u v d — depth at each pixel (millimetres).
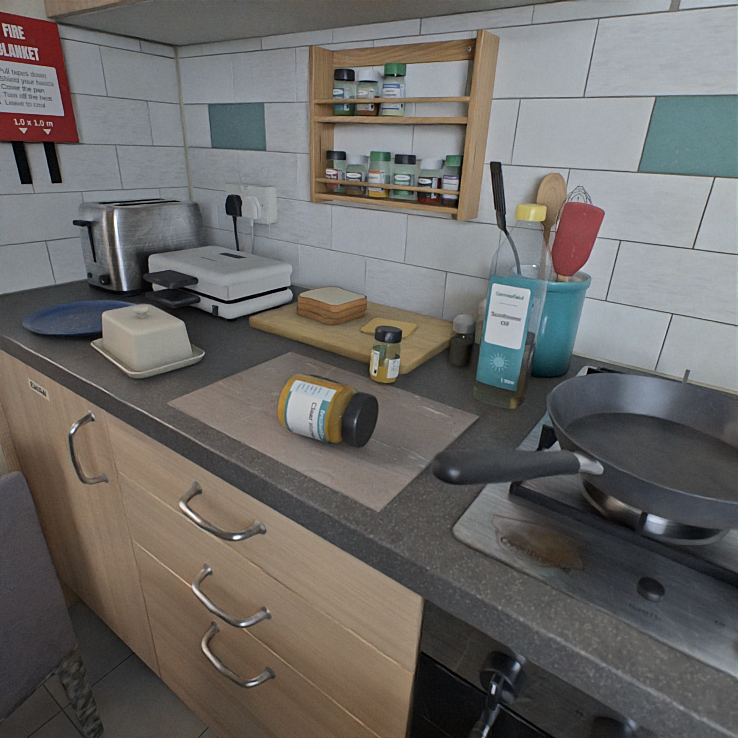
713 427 549
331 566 563
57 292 1115
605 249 809
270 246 1260
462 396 722
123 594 1044
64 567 1257
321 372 772
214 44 1155
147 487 794
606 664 350
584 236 675
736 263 715
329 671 642
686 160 711
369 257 1094
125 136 1199
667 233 752
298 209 1166
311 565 587
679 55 678
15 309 998
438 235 976
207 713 974
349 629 587
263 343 882
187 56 1218
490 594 402
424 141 931
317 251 1173
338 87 1001
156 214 1097
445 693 516
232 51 1130
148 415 641
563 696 423
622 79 724
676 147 713
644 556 440
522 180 851
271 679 752
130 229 1056
